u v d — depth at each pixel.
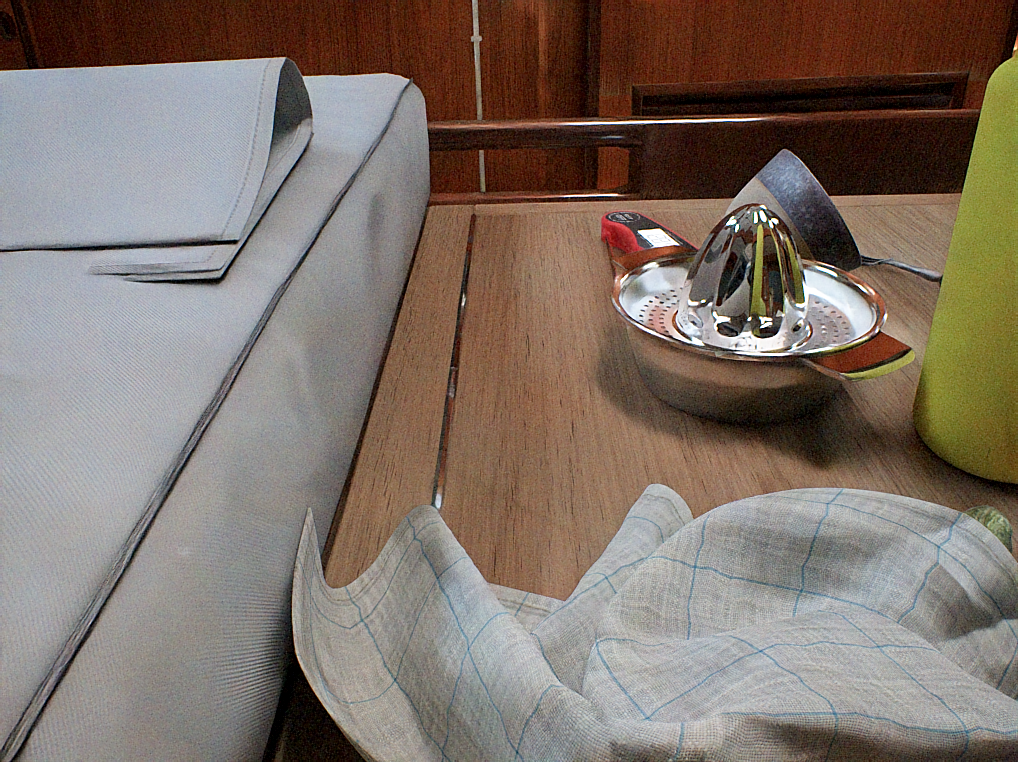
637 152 0.730
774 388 0.396
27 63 1.396
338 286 0.345
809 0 1.352
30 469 0.186
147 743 0.162
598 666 0.244
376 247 0.437
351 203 0.398
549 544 0.341
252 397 0.242
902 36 1.394
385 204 0.471
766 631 0.240
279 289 0.288
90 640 0.156
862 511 0.287
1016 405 0.338
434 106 1.504
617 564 0.298
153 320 0.255
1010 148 0.309
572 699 0.200
